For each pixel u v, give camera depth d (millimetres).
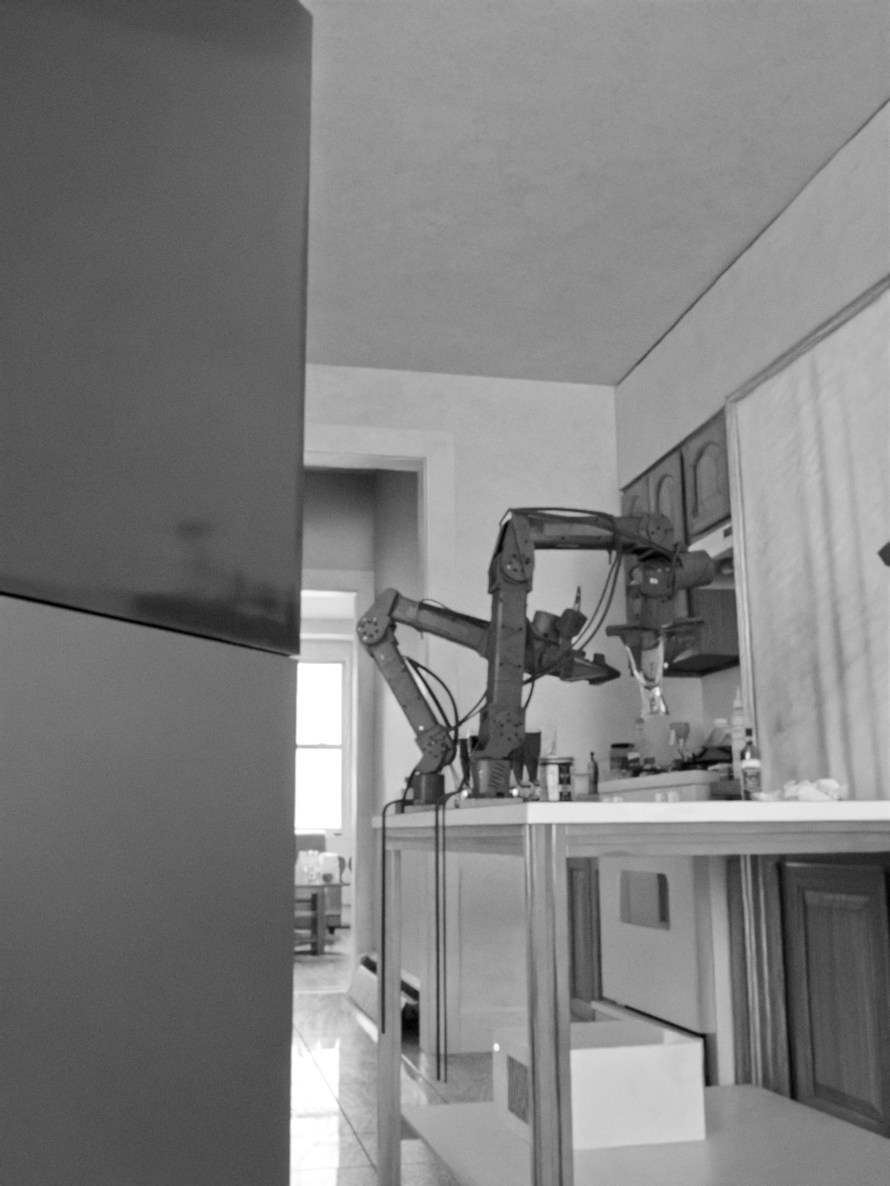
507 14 2656
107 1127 391
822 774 2459
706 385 4005
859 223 3085
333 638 10451
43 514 394
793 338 3418
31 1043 367
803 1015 2679
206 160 493
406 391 4711
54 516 398
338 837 10121
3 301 388
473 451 4720
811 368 2565
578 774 4422
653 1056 2109
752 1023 2578
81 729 400
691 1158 1981
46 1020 373
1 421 382
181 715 446
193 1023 433
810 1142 2069
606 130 3106
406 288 4009
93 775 403
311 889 7773
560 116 3043
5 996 360
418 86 2915
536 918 1441
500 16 2662
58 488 401
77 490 409
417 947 4817
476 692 4523
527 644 2220
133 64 458
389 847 2345
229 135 510
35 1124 365
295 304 542
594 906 4089
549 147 3183
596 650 4661
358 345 4476
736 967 3017
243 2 529
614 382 4865
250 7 534
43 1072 370
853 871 2501
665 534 1919
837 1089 2527
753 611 2770
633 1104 2083
